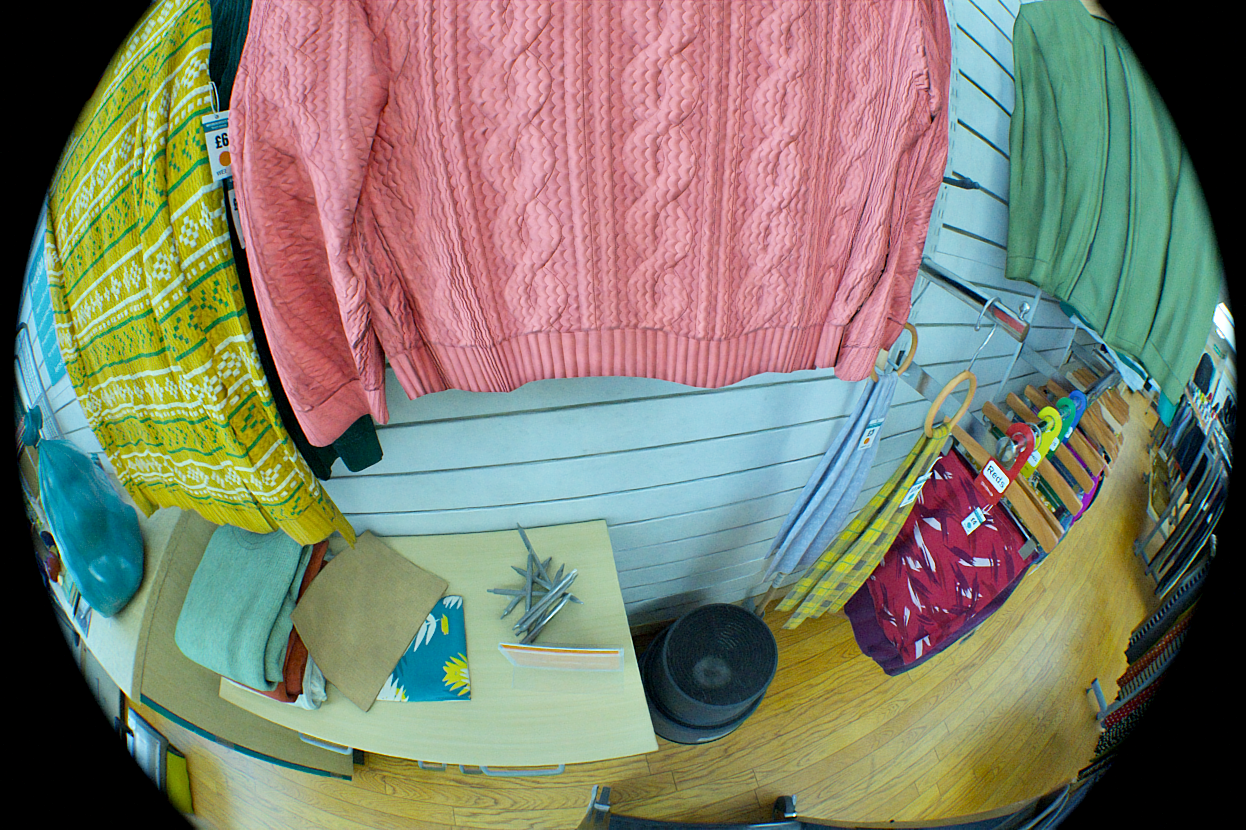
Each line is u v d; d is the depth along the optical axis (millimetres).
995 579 395
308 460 365
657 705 772
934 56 123
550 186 164
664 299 218
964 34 243
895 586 670
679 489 695
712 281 212
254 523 277
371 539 585
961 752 509
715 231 196
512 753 341
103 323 94
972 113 340
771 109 160
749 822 481
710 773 725
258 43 66
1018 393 904
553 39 122
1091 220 221
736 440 648
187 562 338
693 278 210
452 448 538
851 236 217
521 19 114
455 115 135
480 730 363
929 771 510
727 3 121
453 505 610
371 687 372
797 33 130
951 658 856
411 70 118
